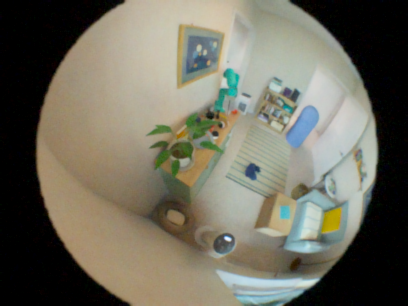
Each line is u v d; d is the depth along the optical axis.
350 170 0.847
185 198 1.259
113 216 0.412
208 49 0.722
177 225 1.261
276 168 1.937
